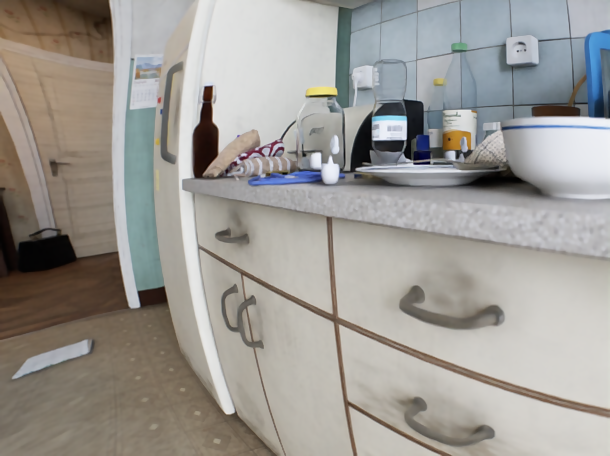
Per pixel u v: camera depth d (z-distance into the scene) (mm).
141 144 1907
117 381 1133
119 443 862
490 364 383
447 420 429
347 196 427
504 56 933
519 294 355
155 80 1899
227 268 797
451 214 342
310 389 627
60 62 2602
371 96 1237
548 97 878
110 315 1704
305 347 610
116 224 1818
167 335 1664
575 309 321
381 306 474
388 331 472
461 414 415
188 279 950
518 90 923
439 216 350
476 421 402
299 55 1157
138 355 1360
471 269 385
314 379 610
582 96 826
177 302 1142
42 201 2581
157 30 1811
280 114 1138
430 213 356
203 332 975
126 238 1854
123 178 1807
